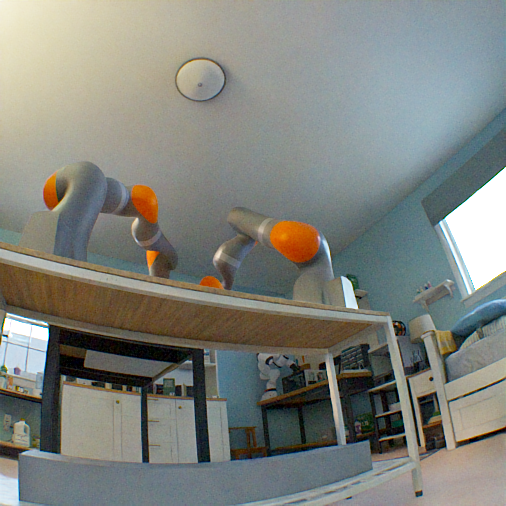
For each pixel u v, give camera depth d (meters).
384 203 3.372
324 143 2.658
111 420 2.383
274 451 3.317
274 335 1.096
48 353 0.837
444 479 0.792
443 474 0.866
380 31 1.799
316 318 0.937
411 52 1.919
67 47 1.675
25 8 1.346
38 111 2.027
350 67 2.058
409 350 2.530
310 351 1.269
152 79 2.026
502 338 1.304
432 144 2.685
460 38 1.759
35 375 2.600
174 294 0.740
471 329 1.770
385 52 1.938
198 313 0.889
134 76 1.980
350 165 2.886
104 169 2.643
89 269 0.664
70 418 2.189
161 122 2.343
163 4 1.580
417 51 1.906
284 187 3.069
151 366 1.380
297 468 0.684
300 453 0.858
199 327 0.977
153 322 0.924
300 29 1.811
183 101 2.216
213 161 2.732
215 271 4.208
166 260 1.606
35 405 2.372
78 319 0.887
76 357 1.430
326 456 0.738
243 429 3.344
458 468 0.862
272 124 2.468
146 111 2.240
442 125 2.491
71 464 0.465
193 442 2.649
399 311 3.074
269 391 3.634
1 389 1.983
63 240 0.743
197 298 0.765
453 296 2.548
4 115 1.961
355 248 3.861
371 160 2.844
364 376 2.834
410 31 1.774
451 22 1.661
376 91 2.228
